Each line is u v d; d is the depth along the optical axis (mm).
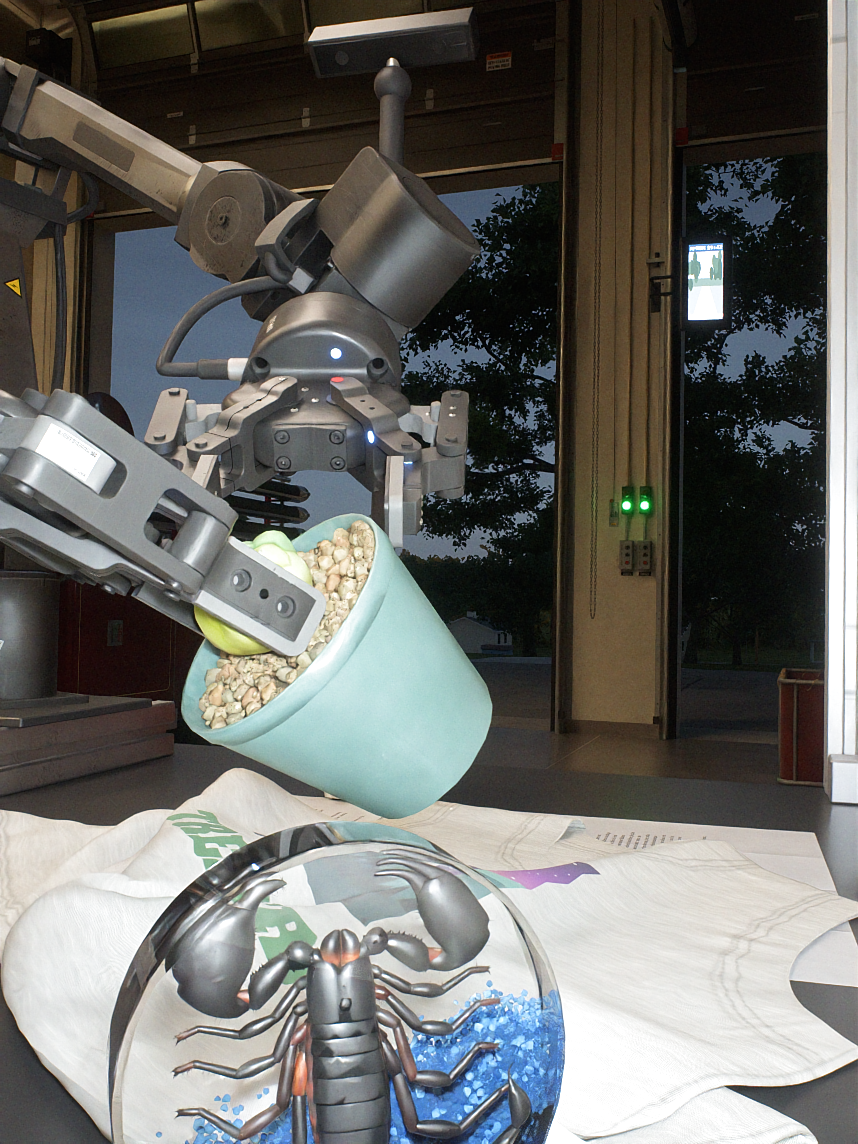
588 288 7924
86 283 9437
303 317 483
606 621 7790
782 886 445
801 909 413
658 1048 254
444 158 8282
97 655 4476
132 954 304
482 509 32325
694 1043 264
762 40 7502
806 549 49945
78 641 4358
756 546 34986
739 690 12022
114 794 635
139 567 292
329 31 781
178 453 427
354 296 539
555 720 7771
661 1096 235
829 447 685
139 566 292
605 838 542
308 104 8702
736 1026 297
